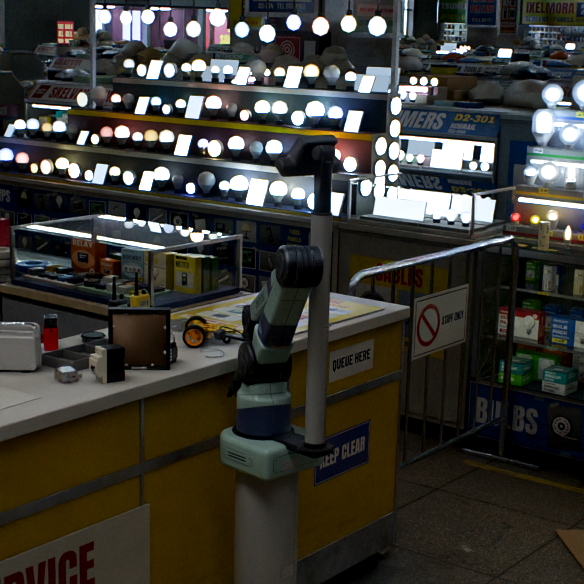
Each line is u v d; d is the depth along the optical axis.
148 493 3.301
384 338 4.102
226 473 3.552
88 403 3.046
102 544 3.185
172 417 3.330
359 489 4.126
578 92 5.491
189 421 3.388
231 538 3.617
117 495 3.208
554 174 5.466
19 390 3.108
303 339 3.711
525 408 5.446
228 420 3.521
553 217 5.402
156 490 3.325
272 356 3.223
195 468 3.439
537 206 5.527
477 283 5.492
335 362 3.898
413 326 4.722
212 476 3.504
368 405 4.089
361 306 4.112
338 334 3.852
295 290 3.043
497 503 5.012
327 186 3.054
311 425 3.183
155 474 3.312
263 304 3.214
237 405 3.316
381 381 4.122
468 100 7.987
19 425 2.880
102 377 3.182
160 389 3.245
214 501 3.528
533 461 5.499
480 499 5.051
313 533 3.951
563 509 4.965
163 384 3.251
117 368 3.197
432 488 5.160
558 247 5.356
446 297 4.884
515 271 5.313
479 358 5.189
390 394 4.187
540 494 5.121
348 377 3.970
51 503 3.021
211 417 3.460
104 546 3.192
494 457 5.509
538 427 5.423
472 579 4.311
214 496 3.525
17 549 2.961
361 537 4.179
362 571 4.321
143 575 3.329
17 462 2.919
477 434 5.615
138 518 3.278
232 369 3.468
